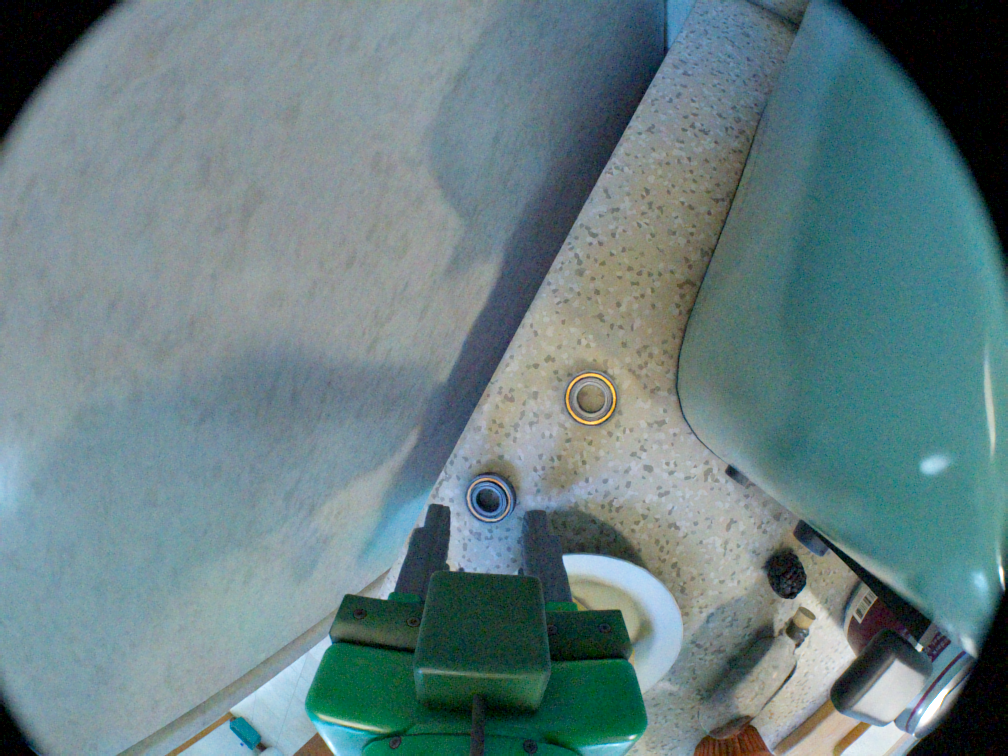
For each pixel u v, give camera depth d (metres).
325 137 0.082
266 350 0.113
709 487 0.185
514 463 0.223
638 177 0.178
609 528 0.208
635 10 0.144
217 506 0.124
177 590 0.118
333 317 0.134
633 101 0.250
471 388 0.319
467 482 0.235
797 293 0.051
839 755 0.114
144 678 0.107
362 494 0.243
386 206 0.122
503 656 0.077
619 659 0.095
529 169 0.188
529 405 0.217
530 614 0.089
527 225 0.231
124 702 0.093
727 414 0.096
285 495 0.165
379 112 0.090
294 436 0.150
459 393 0.301
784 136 0.067
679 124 0.162
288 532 0.183
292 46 0.052
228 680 0.189
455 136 0.125
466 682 0.074
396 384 0.206
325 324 0.132
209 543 0.128
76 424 0.058
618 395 0.192
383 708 0.078
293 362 0.128
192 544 0.118
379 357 0.177
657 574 0.200
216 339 0.092
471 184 0.155
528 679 0.073
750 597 0.179
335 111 0.078
